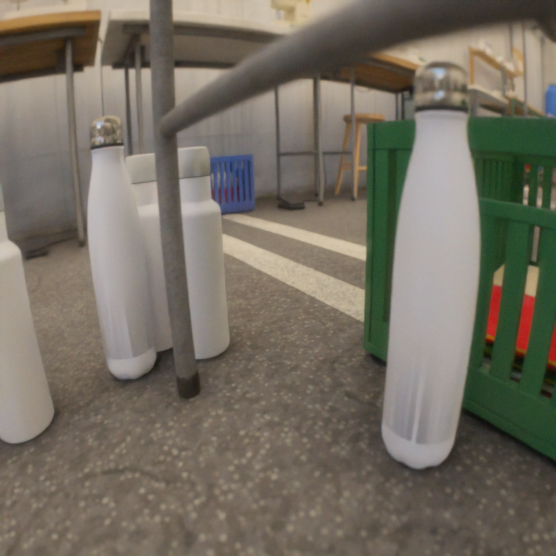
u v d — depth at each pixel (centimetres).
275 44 12.7
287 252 95.2
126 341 38.9
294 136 242.6
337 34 9.6
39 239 119.6
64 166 164.5
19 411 28.5
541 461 24.4
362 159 283.4
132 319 38.9
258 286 70.8
